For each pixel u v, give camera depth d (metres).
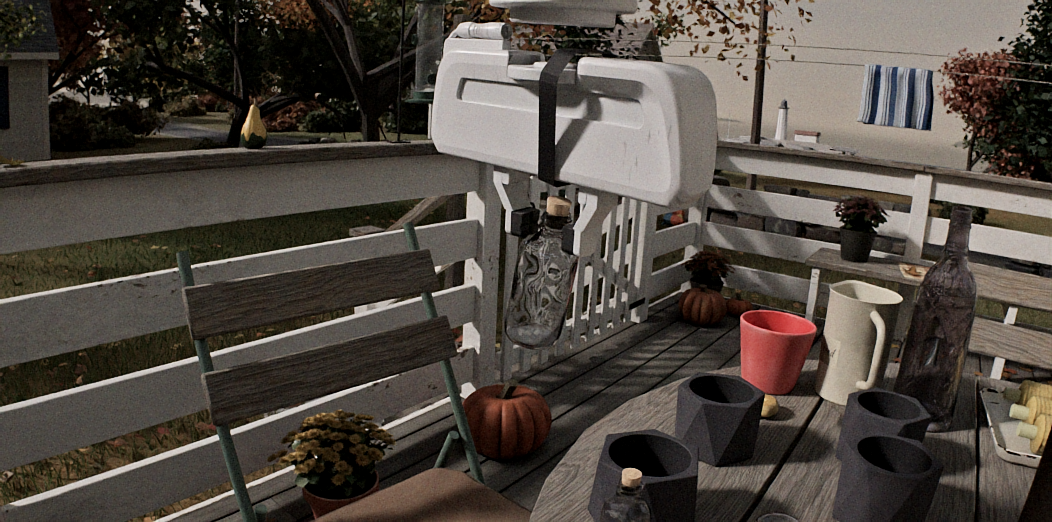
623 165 0.338
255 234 7.433
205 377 0.798
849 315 0.776
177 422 2.870
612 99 0.337
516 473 1.881
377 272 1.034
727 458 0.651
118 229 1.243
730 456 0.652
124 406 1.302
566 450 2.030
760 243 3.620
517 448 1.913
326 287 0.963
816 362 0.952
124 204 1.246
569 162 0.363
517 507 0.917
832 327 0.804
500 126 0.394
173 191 1.335
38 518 1.145
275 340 1.625
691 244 3.824
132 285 1.287
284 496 1.663
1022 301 1.142
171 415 1.404
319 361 0.922
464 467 1.899
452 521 0.864
